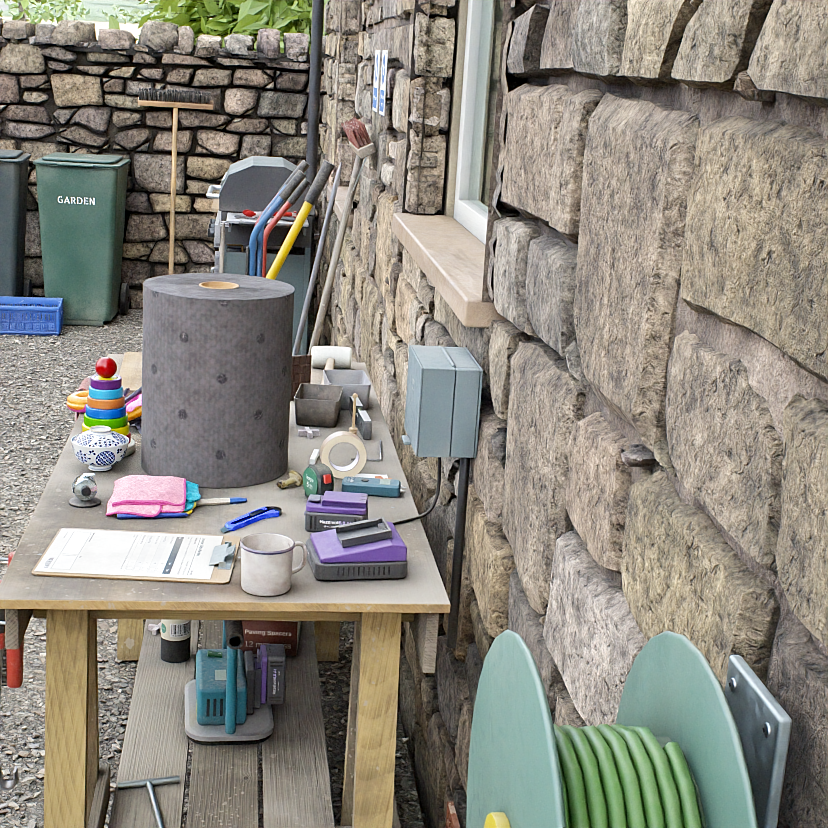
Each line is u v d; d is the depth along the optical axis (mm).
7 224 7834
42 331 7711
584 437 1787
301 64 8384
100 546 2403
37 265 8517
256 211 6832
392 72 4312
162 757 2761
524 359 2183
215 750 2801
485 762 1233
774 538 1173
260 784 3179
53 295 7994
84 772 2366
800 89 1092
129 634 3744
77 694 2347
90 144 8391
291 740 2861
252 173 6780
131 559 2352
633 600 1525
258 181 6794
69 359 7184
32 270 8523
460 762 2630
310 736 2883
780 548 1121
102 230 7894
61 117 8325
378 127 4757
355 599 2255
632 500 1559
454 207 3789
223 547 2417
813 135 1123
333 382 3573
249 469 2788
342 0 6787
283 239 6887
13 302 7914
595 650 1676
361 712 2416
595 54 1758
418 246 3221
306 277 6952
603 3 1720
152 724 2891
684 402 1402
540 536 2012
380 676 2412
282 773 2729
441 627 3001
